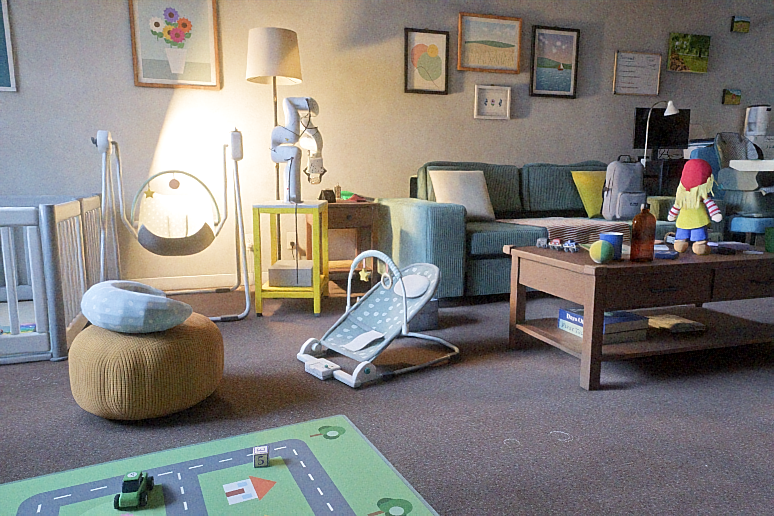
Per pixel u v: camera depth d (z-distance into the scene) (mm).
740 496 1364
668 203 3824
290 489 1365
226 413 1803
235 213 3354
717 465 1504
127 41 3400
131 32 3381
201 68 3541
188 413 1803
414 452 1555
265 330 2742
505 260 3268
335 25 3781
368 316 2404
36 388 2015
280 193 3825
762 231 3639
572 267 2018
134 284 1919
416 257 3189
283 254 3893
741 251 2338
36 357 2288
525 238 3261
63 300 2348
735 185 3812
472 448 1579
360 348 2203
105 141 2888
